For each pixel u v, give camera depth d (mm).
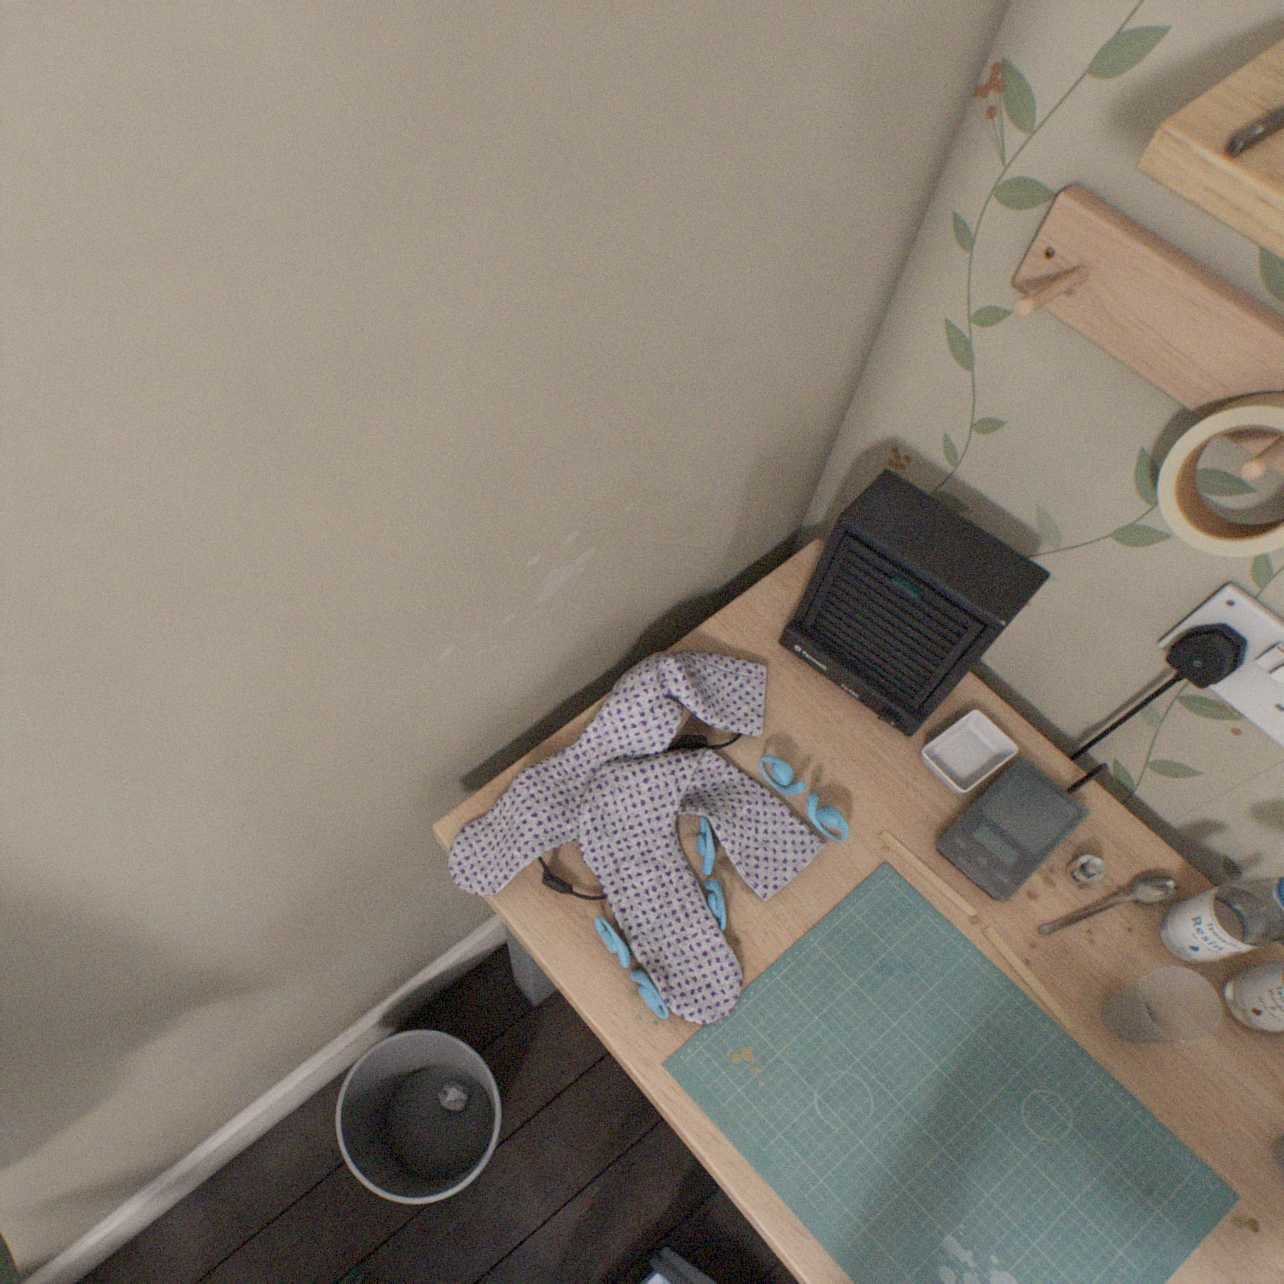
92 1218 1333
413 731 817
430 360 494
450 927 1403
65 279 343
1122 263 609
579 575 797
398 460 537
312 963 1114
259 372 430
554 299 520
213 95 329
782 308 683
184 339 393
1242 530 630
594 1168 1523
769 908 842
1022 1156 760
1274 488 635
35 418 377
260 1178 1537
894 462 894
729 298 630
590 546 770
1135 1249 734
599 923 827
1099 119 583
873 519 756
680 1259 1284
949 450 833
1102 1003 802
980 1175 756
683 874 846
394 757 832
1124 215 604
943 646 787
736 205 560
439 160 407
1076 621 837
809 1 475
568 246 496
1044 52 585
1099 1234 738
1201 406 624
